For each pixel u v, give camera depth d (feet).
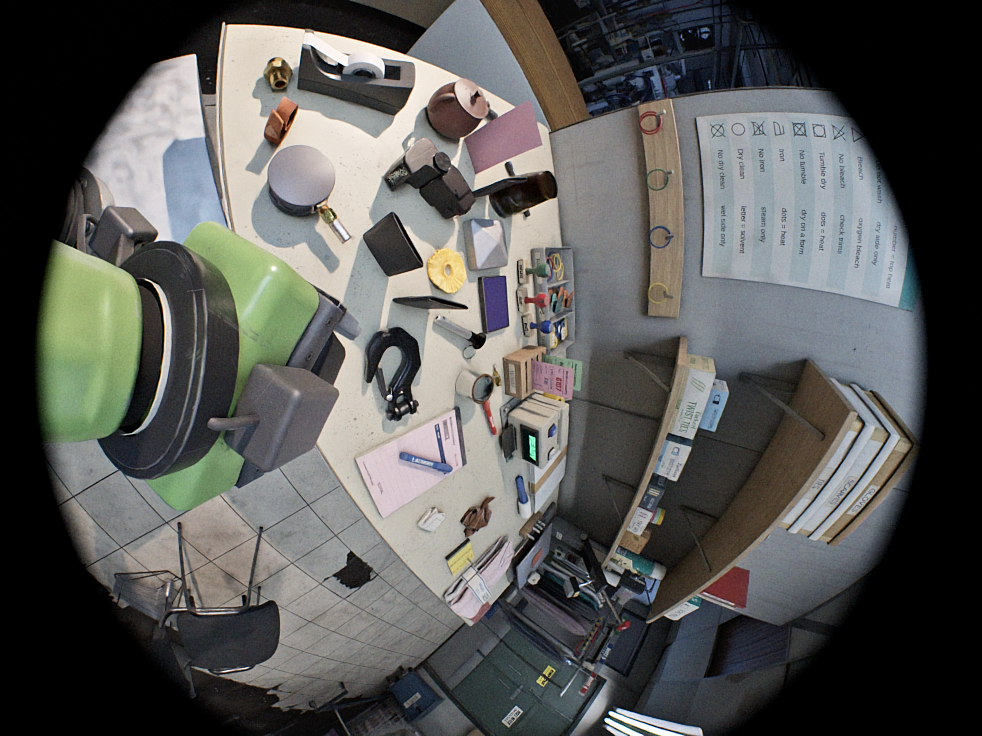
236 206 0.525
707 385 1.296
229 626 1.203
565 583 2.535
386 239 0.798
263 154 0.523
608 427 2.565
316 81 0.485
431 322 1.267
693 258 1.398
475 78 2.029
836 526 0.511
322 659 3.461
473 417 1.671
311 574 3.400
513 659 7.068
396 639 5.521
